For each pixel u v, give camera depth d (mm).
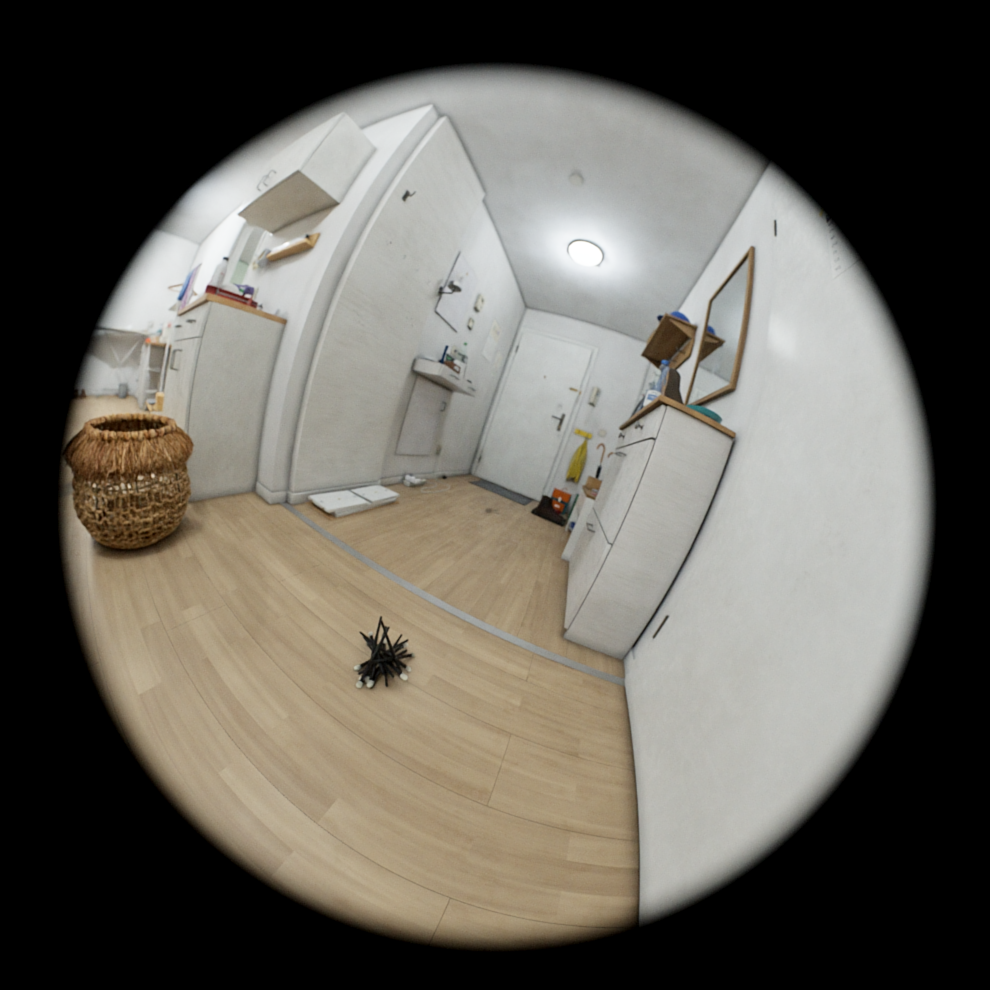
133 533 360
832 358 244
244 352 754
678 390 861
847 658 138
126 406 1144
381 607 783
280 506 1069
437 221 1066
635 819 311
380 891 130
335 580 804
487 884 180
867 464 175
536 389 3131
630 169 682
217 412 751
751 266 560
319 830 187
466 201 1124
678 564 783
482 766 413
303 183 508
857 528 185
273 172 455
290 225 800
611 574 856
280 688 394
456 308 1763
